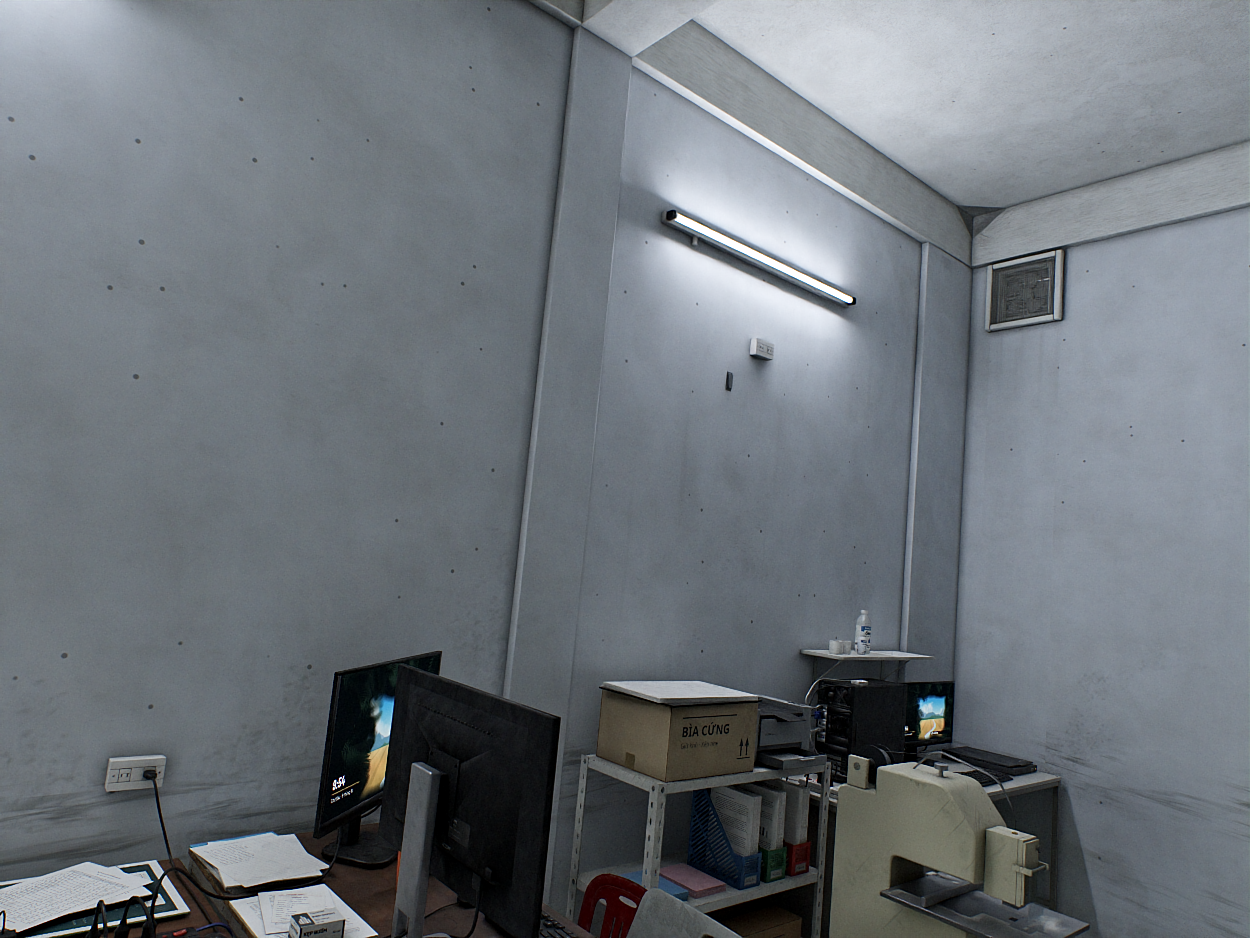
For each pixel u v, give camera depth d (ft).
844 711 11.365
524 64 9.302
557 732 4.562
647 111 10.509
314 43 7.763
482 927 5.823
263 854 6.600
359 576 7.916
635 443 10.237
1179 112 11.861
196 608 6.990
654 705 8.796
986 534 14.777
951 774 7.282
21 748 6.194
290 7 7.626
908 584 14.016
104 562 6.568
